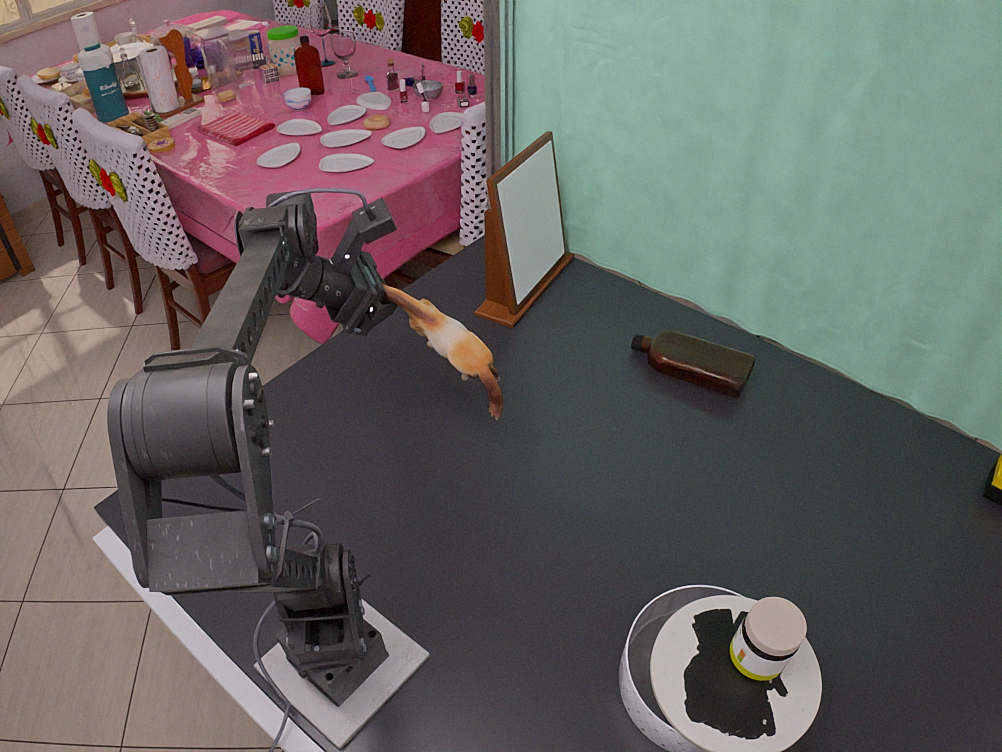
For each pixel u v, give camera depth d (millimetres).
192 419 387
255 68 2691
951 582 905
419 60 2659
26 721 1566
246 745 1565
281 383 1217
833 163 1026
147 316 2768
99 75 2236
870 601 893
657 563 952
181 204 2149
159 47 2267
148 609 1824
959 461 1066
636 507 1021
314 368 1245
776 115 1050
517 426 1140
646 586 926
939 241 972
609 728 787
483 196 2035
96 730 1566
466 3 2896
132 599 1845
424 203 2031
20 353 2614
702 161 1183
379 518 1012
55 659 1699
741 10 987
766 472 1063
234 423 392
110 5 3190
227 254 2106
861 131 967
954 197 922
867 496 1023
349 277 868
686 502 1026
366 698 807
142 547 395
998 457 1069
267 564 406
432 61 2639
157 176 1884
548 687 827
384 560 960
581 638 873
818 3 903
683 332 1308
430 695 820
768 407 1164
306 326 1870
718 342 1286
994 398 1043
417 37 3840
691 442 1111
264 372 2517
